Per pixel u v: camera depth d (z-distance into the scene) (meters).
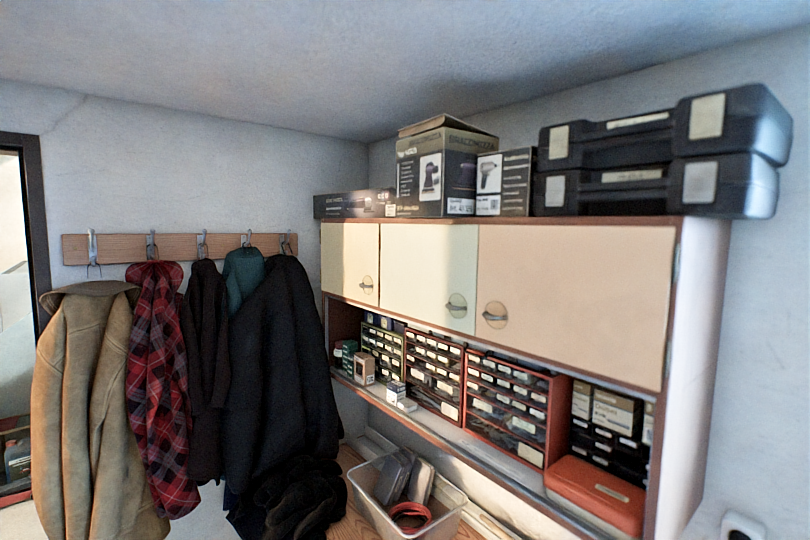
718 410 0.834
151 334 1.200
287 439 1.385
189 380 1.232
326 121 1.419
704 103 0.567
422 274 1.055
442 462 1.531
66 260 1.140
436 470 1.561
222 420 1.300
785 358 0.748
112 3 0.668
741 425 0.806
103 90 1.116
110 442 1.142
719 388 0.831
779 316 0.751
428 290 1.039
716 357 0.819
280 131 1.530
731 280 0.805
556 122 1.083
